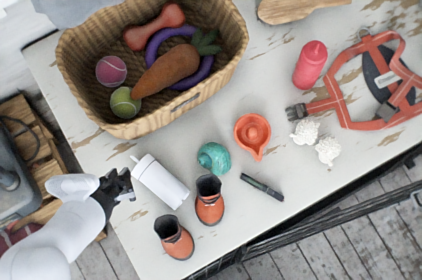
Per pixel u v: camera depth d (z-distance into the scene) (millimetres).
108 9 1472
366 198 2181
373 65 1597
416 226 2162
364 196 2182
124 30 1559
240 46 1462
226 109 1578
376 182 2192
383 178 2195
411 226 2162
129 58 1595
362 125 1560
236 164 1551
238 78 1594
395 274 2131
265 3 1599
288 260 2140
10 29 1525
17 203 1662
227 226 1521
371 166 1550
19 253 1052
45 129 2033
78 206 1165
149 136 1565
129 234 1518
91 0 1314
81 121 1572
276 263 2138
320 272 2132
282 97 1584
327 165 1550
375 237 2155
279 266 2136
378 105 1580
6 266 1043
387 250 2147
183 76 1531
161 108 1401
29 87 1836
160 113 1409
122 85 1584
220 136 1565
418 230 2160
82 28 1471
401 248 2148
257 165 1550
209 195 1504
